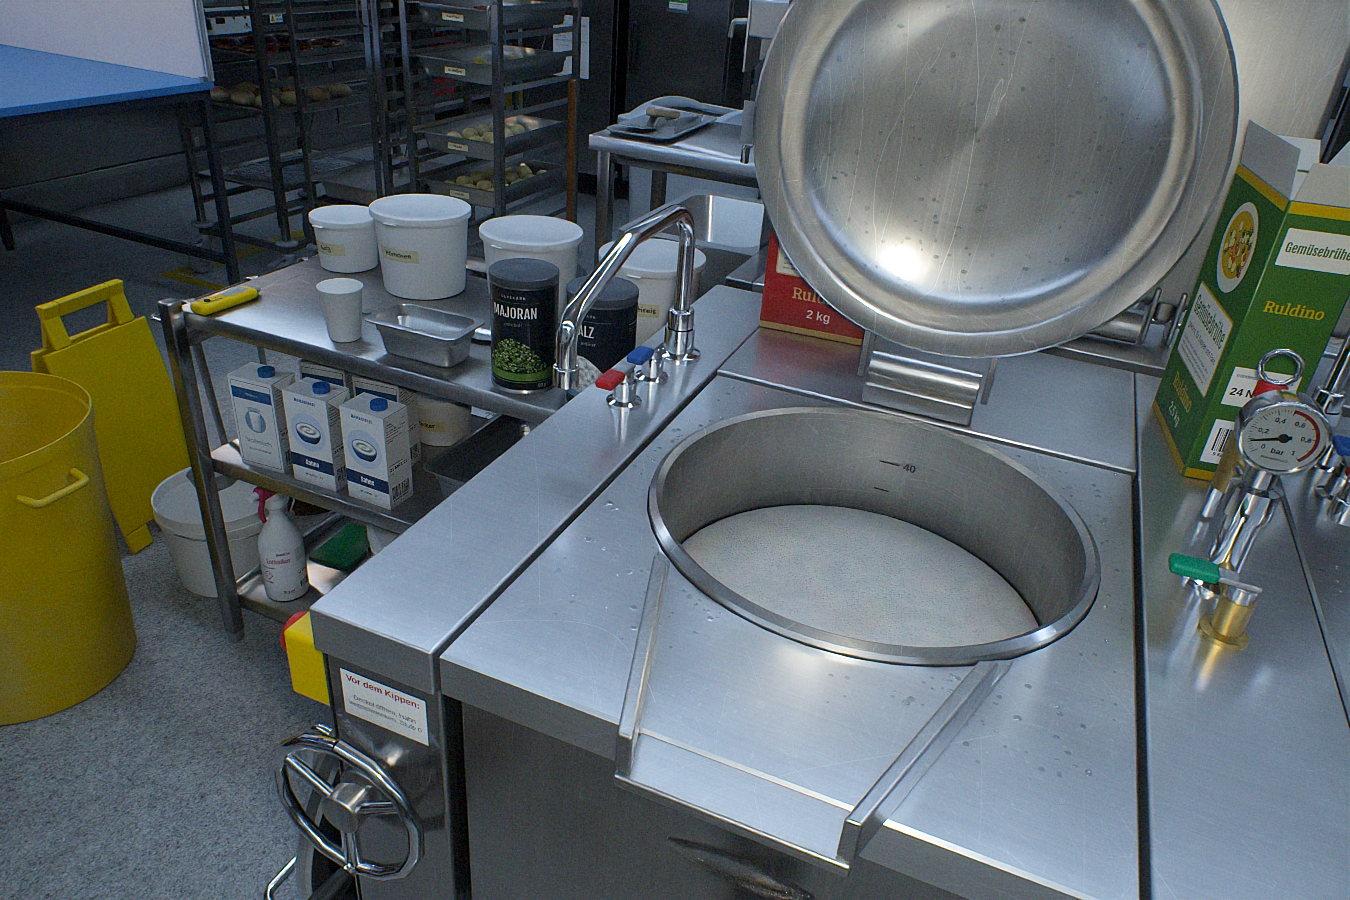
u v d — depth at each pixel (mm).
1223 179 890
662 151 2595
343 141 5993
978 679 684
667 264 1583
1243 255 995
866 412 1109
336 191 3535
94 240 4104
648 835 733
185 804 1631
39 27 3362
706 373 1198
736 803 613
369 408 1625
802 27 968
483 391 1464
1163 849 606
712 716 678
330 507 1722
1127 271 966
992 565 1078
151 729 1769
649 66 4785
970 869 597
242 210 4649
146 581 2140
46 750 1708
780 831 597
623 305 1344
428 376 1495
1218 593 850
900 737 674
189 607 2075
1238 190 1049
